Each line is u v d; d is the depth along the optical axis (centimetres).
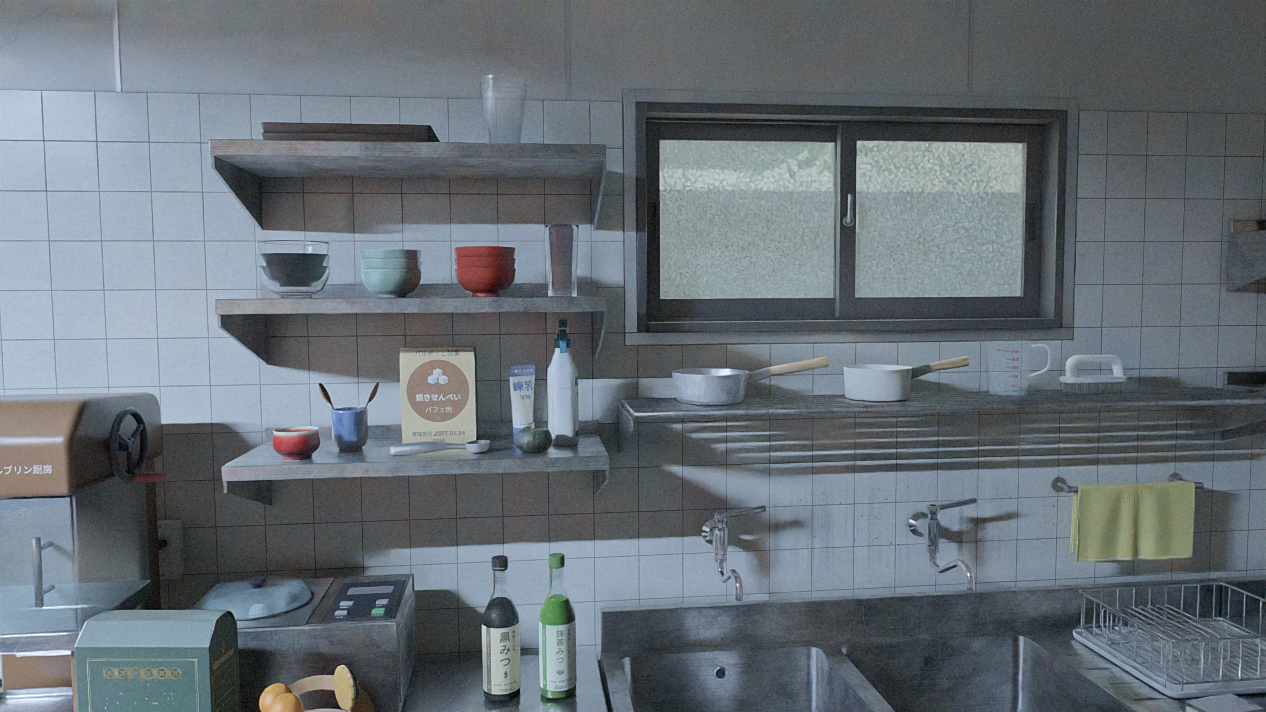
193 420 181.9
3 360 176.8
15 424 137.3
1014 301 207.7
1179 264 205.8
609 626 191.4
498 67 185.0
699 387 173.5
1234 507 211.7
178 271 179.6
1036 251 207.4
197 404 181.8
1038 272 207.8
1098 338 204.6
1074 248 202.5
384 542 188.2
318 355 184.0
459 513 189.7
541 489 191.4
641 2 187.6
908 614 199.5
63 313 177.5
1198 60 203.5
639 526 194.6
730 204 202.2
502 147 158.3
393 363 185.9
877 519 201.1
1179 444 208.9
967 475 203.0
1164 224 204.7
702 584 197.2
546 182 187.2
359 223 183.2
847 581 201.2
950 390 201.1
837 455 198.9
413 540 188.9
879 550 201.6
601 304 162.3
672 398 188.6
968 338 200.8
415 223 184.6
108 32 175.5
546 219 187.7
